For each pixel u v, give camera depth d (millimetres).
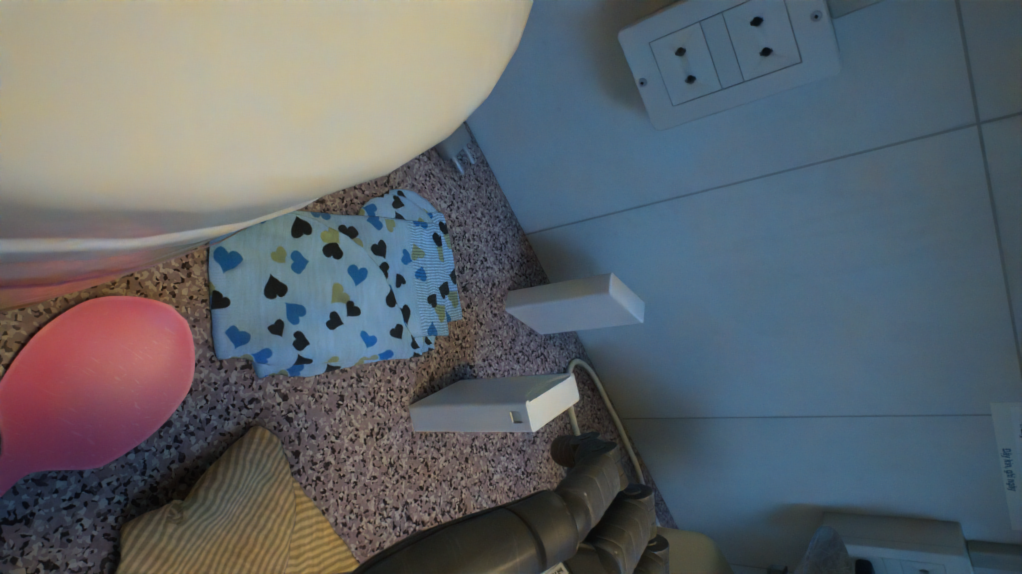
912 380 494
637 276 558
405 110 124
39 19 71
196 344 325
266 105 96
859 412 535
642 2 421
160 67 82
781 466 614
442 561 122
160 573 283
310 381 376
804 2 347
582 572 136
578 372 622
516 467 519
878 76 384
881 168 414
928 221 420
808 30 354
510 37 163
